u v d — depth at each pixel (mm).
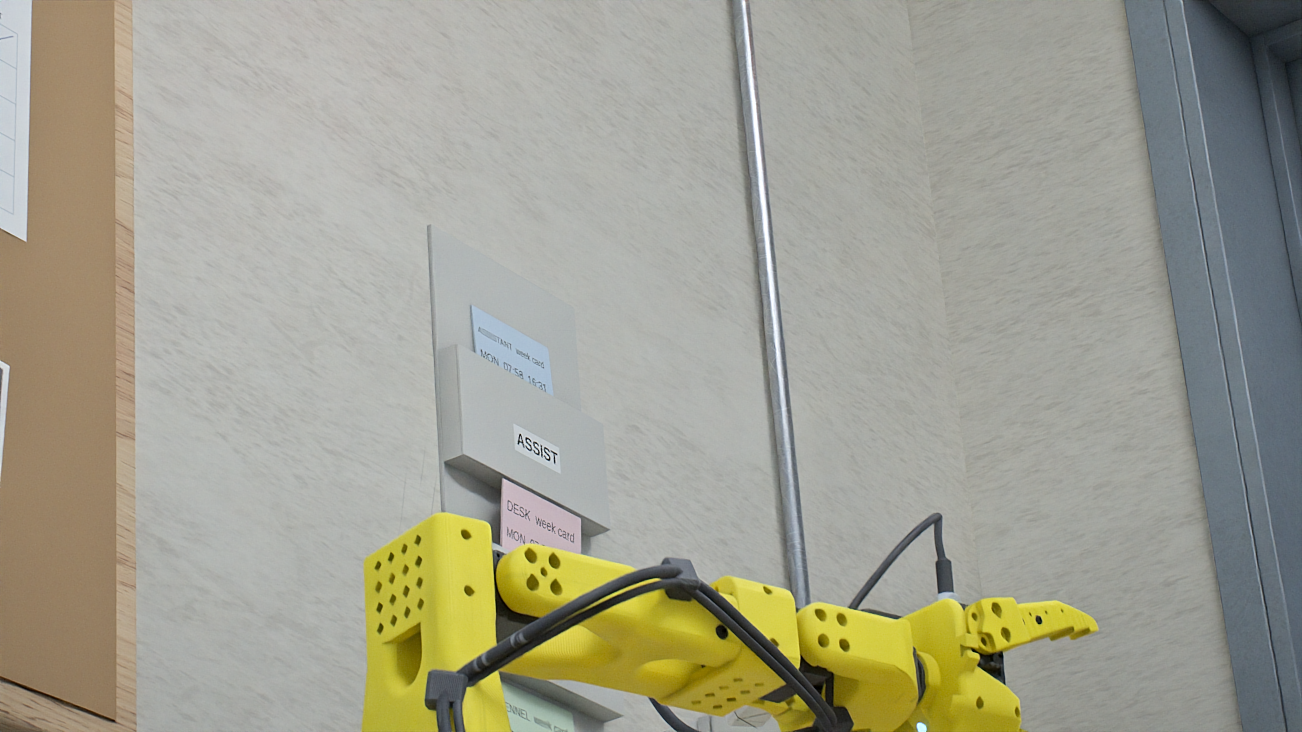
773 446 2692
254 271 2217
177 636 2039
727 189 2767
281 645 2116
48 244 2029
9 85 2047
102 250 2068
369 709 1292
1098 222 2966
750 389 2692
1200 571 2797
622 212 2620
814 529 2702
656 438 2553
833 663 1376
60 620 1933
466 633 1273
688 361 2628
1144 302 2914
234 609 2090
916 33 3143
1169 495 2836
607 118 2648
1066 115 3023
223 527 2107
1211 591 2786
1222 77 3005
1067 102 3027
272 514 2150
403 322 2335
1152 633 2801
